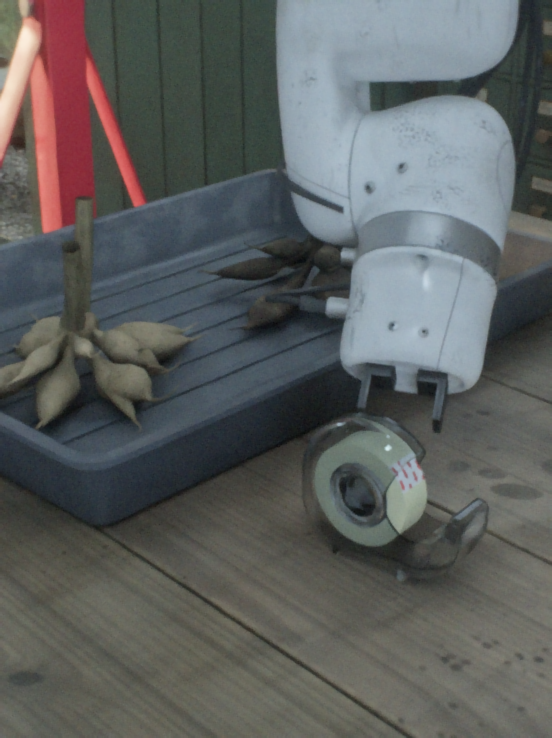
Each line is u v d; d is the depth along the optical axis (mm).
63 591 652
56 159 1559
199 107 2892
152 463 705
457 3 655
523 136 2947
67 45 1513
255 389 746
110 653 606
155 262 1070
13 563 675
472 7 657
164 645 611
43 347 805
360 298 689
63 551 686
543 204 2959
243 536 698
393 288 680
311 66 690
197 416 715
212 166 2968
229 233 1125
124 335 841
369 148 708
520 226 1167
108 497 692
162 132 2848
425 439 797
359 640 614
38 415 797
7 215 3817
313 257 983
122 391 814
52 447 683
